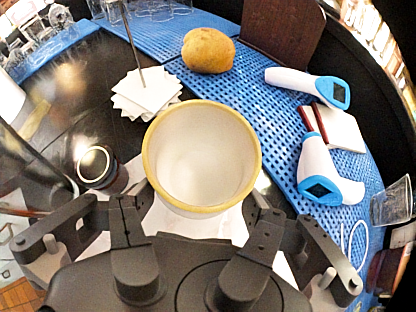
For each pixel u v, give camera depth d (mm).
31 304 895
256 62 236
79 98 273
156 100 200
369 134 142
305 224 57
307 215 61
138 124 230
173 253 52
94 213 86
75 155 229
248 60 240
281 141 181
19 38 374
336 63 155
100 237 181
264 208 79
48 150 243
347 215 124
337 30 95
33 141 259
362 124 156
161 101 198
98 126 240
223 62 197
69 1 383
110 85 270
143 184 115
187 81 236
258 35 217
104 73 288
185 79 241
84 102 266
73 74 310
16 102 296
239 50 253
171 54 267
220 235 163
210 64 200
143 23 342
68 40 392
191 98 233
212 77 236
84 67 312
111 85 270
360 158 142
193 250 53
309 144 143
